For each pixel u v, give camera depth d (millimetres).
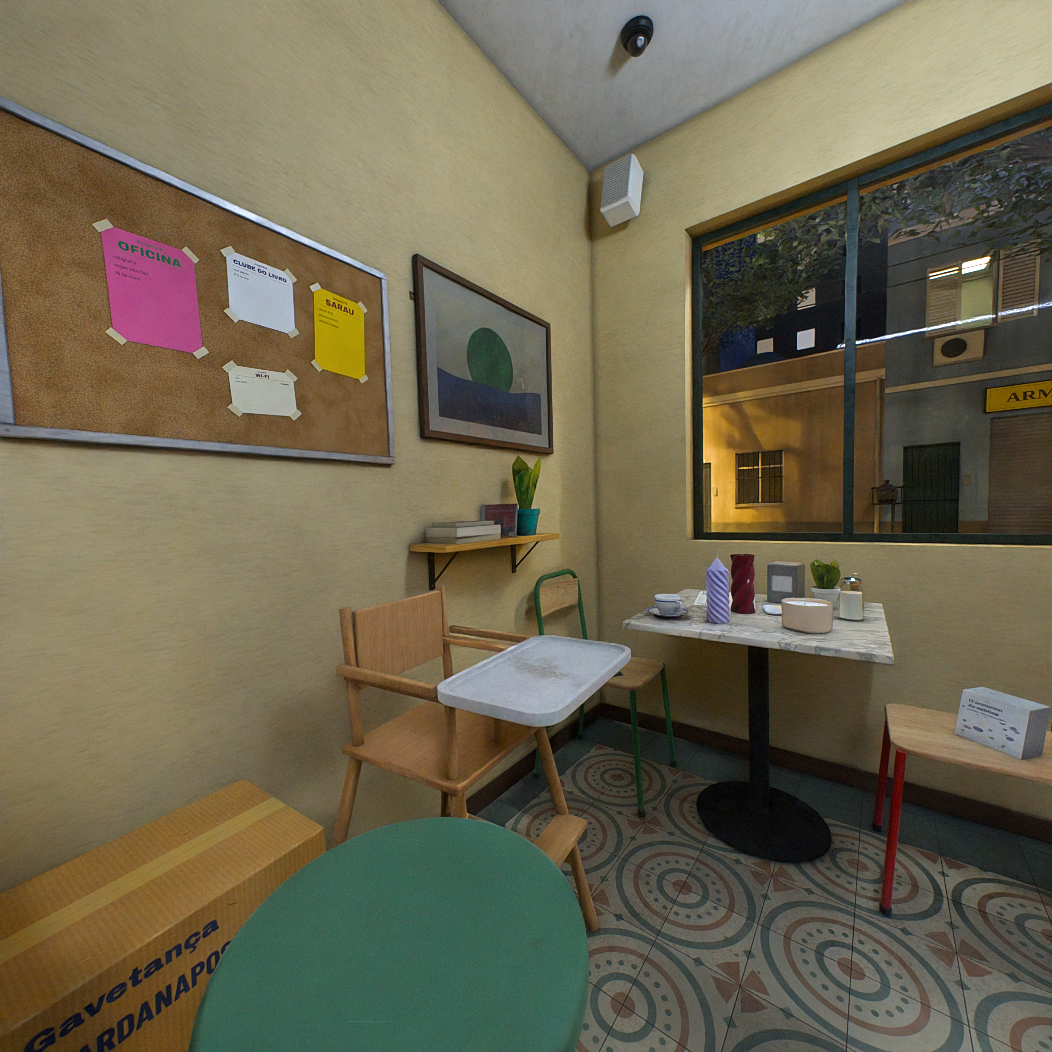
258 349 1119
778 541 2011
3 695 814
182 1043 674
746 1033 1011
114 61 925
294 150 1198
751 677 1635
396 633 1208
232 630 1091
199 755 1042
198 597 1037
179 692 1011
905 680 1735
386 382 1400
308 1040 351
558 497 2178
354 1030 356
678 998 1082
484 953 413
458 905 463
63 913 690
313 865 518
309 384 1218
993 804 1616
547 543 2110
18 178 817
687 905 1325
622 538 2384
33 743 843
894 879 1402
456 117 1643
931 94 1607
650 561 2301
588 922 1250
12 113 810
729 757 2078
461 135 1662
